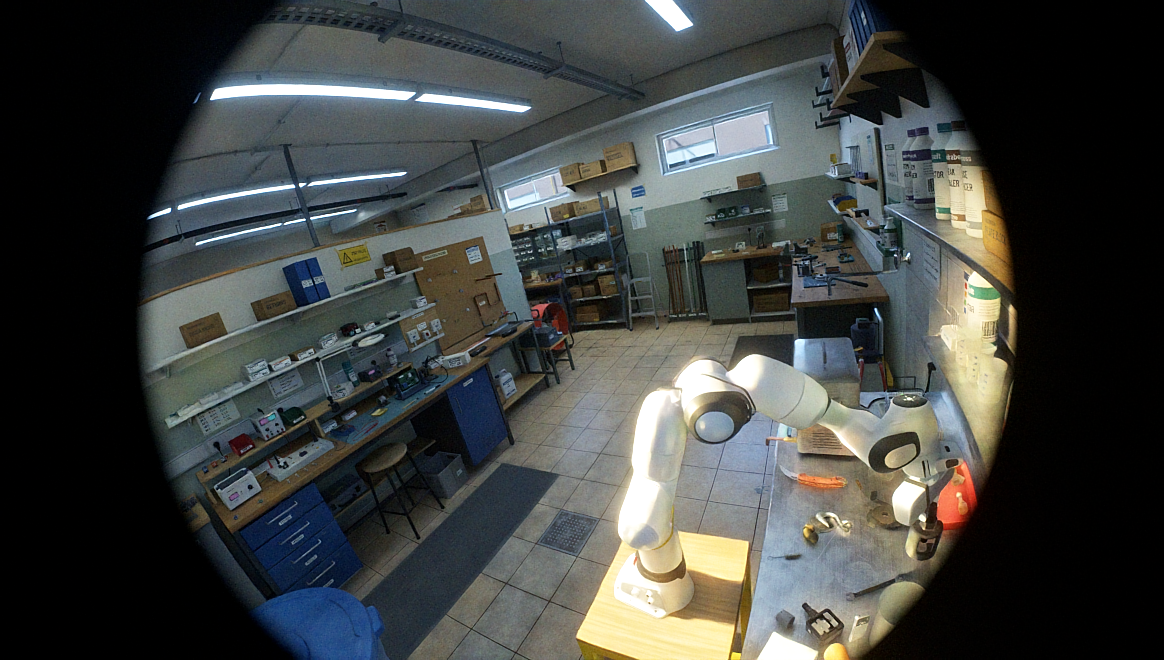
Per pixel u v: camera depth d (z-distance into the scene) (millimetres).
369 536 2614
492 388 3226
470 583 2063
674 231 5312
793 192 4417
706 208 4993
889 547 824
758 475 2334
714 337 4580
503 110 3324
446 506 2786
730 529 2012
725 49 2942
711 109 4521
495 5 1622
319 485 2576
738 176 4501
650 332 5282
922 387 1596
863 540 872
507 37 1977
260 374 2158
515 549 2249
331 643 936
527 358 4653
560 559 2106
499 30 1874
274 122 2072
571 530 2301
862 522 923
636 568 983
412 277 3377
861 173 2336
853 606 723
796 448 1273
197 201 2653
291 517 1860
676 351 4465
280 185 3244
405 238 3334
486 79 2507
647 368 4221
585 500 2524
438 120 3099
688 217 5150
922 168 939
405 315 3010
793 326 4303
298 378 2521
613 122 3816
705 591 963
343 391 2556
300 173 3307
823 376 1131
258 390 2299
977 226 609
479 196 6420
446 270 3660
